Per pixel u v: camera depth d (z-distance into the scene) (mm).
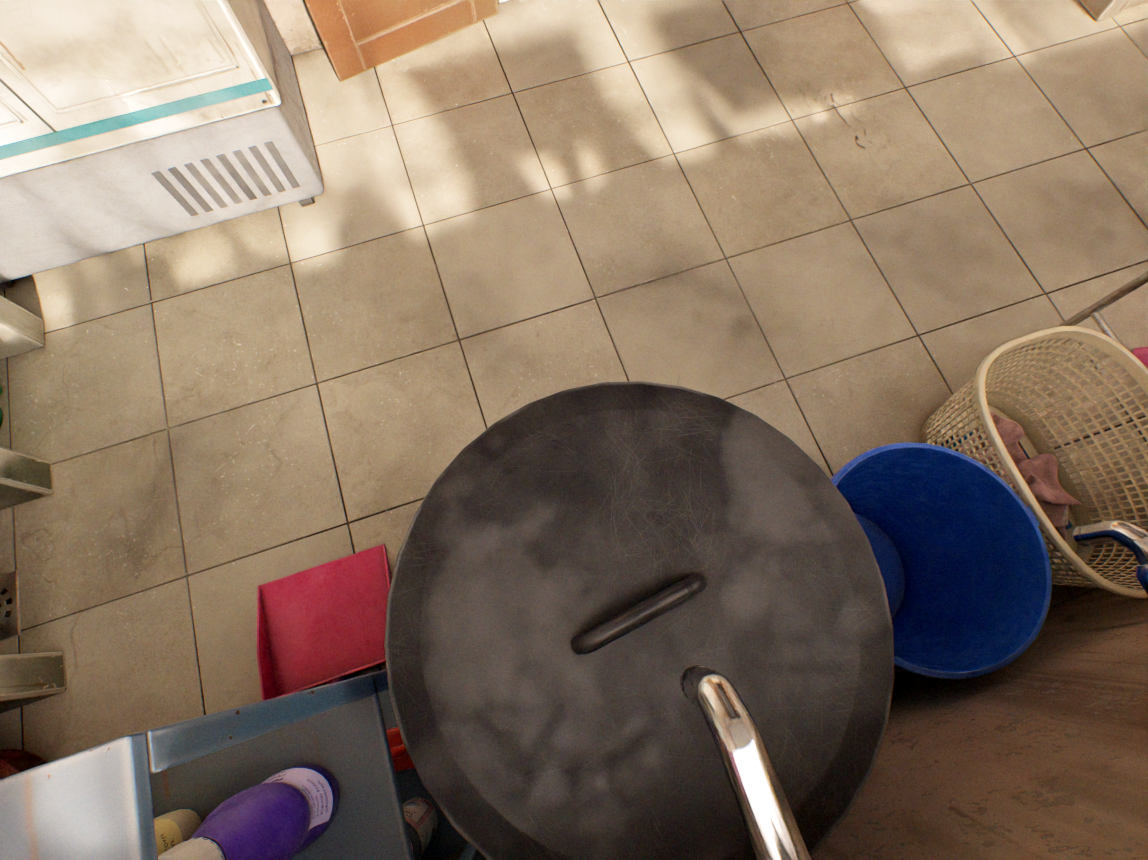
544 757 460
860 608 495
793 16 1488
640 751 459
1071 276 1245
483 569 506
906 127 1374
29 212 1075
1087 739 532
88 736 990
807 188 1323
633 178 1337
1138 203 1300
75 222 1125
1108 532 519
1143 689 592
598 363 1194
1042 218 1291
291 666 1018
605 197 1321
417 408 1168
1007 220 1291
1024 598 796
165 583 1069
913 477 913
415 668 485
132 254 1288
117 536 1095
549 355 1201
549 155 1360
